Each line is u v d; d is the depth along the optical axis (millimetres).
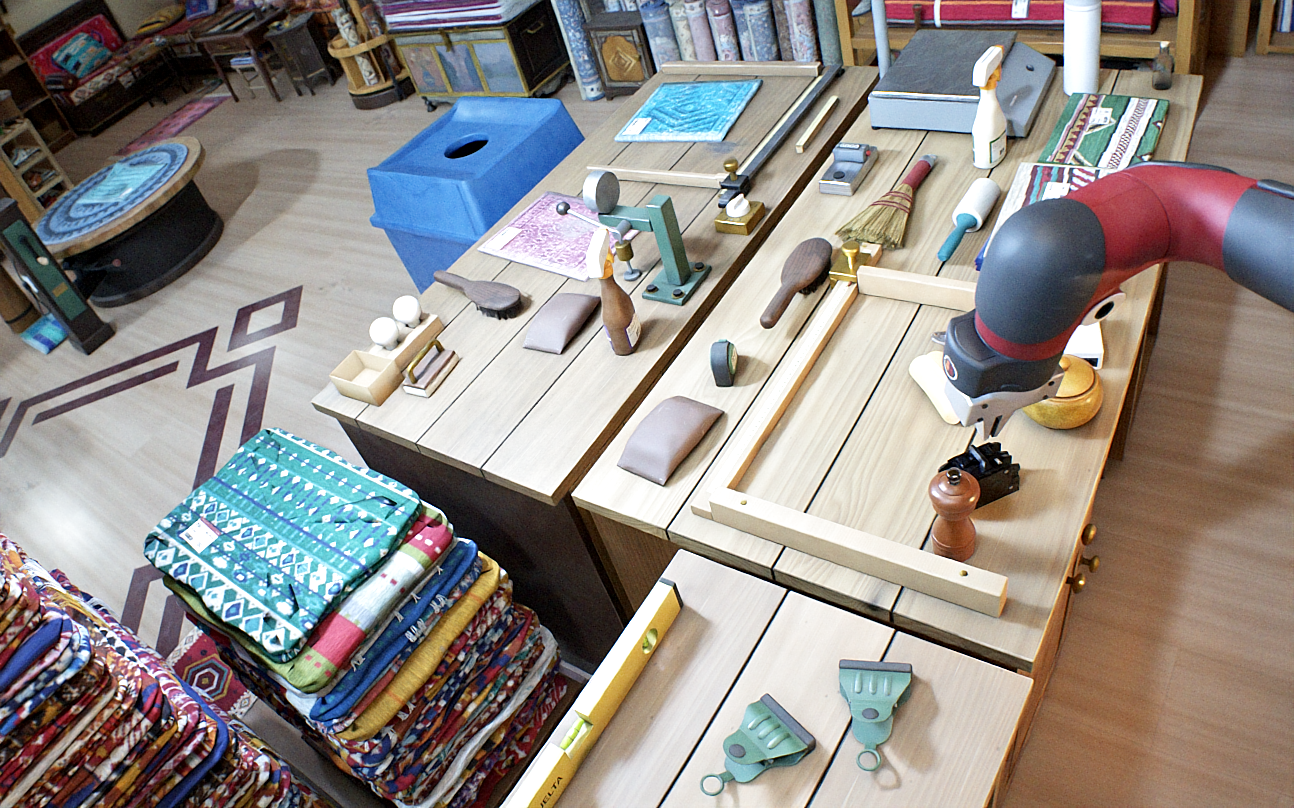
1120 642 1653
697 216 1873
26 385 4153
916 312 1414
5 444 3778
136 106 7644
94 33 7645
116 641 1355
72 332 4085
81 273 4208
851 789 862
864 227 1571
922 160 1677
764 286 1589
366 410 1728
